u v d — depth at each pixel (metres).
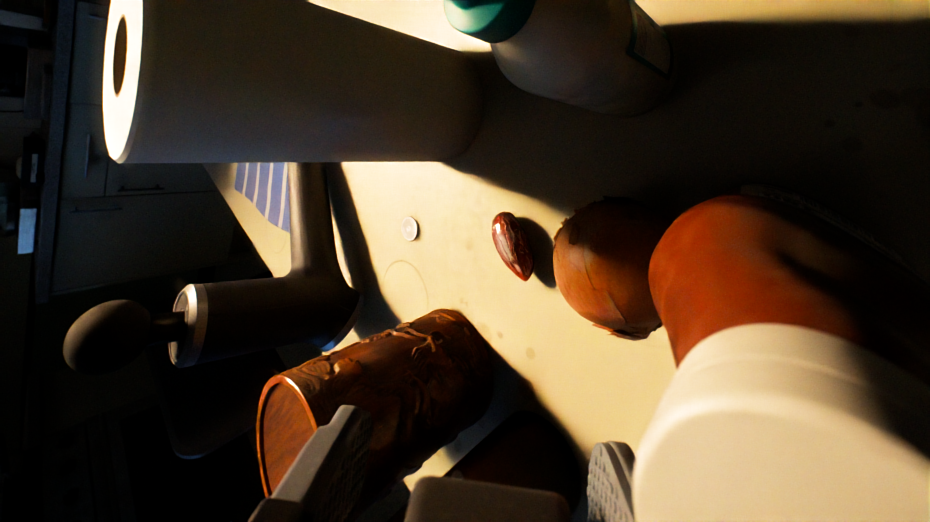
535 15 0.142
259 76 0.195
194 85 0.175
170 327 0.307
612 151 0.263
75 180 1.673
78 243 1.766
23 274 2.118
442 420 0.272
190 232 2.098
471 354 0.313
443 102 0.297
